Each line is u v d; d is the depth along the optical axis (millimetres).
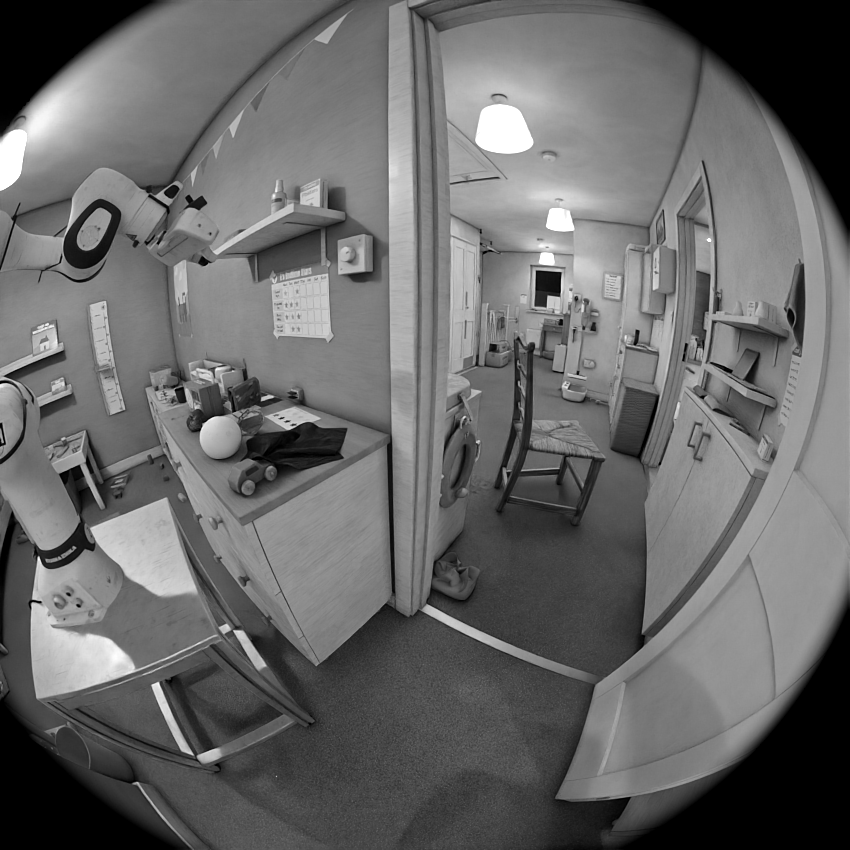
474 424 1177
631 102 512
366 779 389
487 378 4180
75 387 1346
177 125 749
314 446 649
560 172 1642
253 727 502
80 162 514
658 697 263
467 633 896
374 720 592
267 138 656
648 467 1830
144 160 926
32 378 994
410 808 289
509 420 2747
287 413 841
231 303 1079
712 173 440
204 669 657
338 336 738
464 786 351
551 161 1438
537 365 5144
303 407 890
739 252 458
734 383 482
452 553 1196
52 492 220
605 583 1001
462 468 1176
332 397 831
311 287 741
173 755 211
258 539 477
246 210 835
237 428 605
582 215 2541
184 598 340
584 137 1033
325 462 589
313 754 454
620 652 672
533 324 5976
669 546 694
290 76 495
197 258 447
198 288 1312
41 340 988
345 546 689
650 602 642
